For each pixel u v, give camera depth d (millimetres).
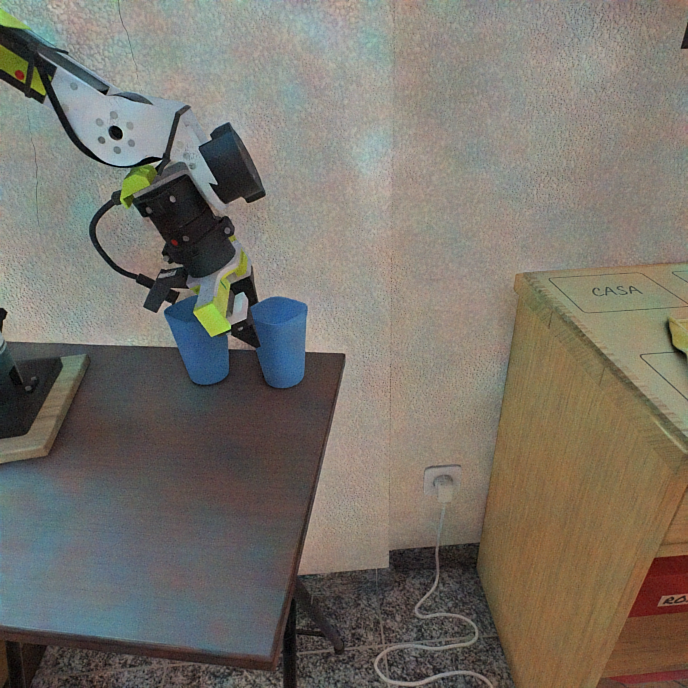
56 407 564
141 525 436
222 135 451
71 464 505
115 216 679
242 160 444
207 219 485
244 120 629
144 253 709
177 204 456
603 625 621
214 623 358
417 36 634
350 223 708
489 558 1082
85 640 353
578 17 636
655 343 583
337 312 780
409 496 1074
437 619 1090
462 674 993
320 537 1054
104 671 1022
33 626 361
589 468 629
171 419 562
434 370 906
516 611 933
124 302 794
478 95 675
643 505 523
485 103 680
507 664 1006
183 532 428
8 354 557
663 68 674
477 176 731
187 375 639
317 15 577
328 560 1096
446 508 1102
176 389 612
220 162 444
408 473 1038
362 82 617
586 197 759
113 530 432
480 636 1056
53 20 562
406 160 712
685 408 479
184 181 456
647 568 551
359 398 871
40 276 762
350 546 1077
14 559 411
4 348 549
